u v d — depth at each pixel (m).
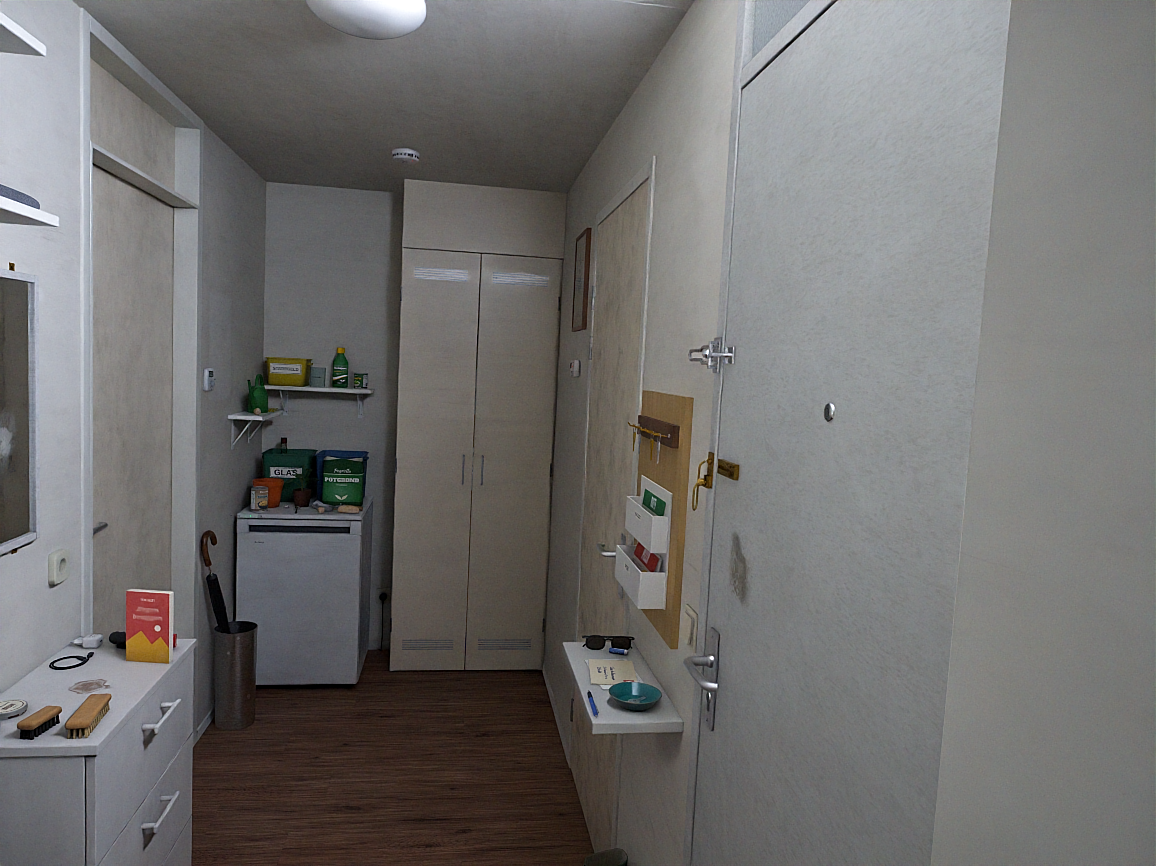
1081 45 0.281
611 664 2.046
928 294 0.891
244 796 2.920
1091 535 0.268
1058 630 0.281
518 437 4.115
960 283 0.835
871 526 0.993
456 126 2.988
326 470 3.944
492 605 4.175
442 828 2.784
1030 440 0.298
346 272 4.246
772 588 1.289
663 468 1.928
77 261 2.133
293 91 2.682
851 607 1.035
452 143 3.226
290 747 3.298
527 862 2.619
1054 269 0.290
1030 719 0.293
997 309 0.319
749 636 1.379
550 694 3.892
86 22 2.118
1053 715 0.282
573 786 3.107
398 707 3.726
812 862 1.116
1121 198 0.261
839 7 1.132
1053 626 0.284
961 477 0.821
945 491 0.847
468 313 4.020
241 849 2.610
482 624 4.176
